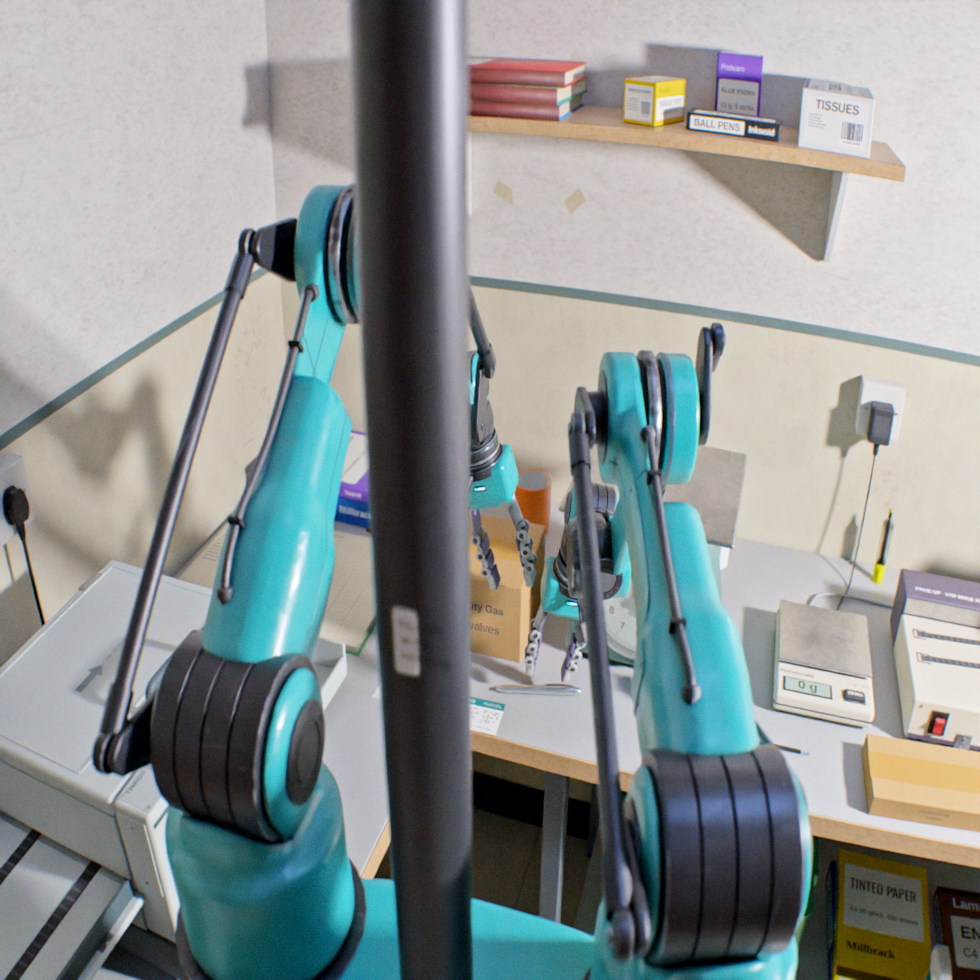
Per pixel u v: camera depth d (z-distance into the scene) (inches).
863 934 62.01
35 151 45.00
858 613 60.35
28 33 42.77
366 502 68.33
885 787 45.15
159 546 23.94
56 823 34.42
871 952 60.62
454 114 13.39
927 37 50.83
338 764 47.78
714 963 20.39
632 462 27.95
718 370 64.43
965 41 50.00
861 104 46.36
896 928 62.14
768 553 66.81
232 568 24.02
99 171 50.55
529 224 65.23
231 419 69.62
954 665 50.46
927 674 49.90
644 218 62.15
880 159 47.59
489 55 61.39
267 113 68.38
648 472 26.69
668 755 20.68
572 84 55.66
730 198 59.51
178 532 64.20
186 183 59.49
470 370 43.64
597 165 61.86
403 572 16.18
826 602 61.50
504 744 50.86
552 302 66.93
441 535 15.99
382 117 13.09
